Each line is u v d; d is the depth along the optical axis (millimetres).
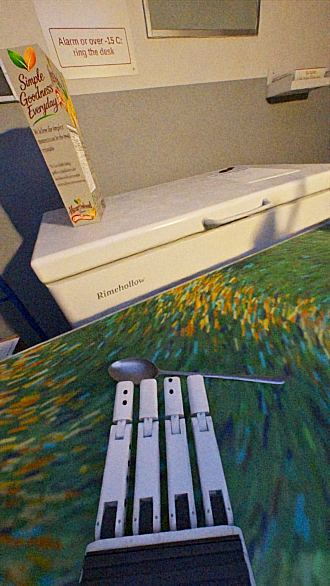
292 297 304
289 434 170
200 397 159
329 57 1103
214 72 902
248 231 596
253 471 155
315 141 1333
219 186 687
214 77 911
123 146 883
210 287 355
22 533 147
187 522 107
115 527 107
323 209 703
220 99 964
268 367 221
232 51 894
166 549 92
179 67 839
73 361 269
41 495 163
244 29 865
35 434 201
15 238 869
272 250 428
